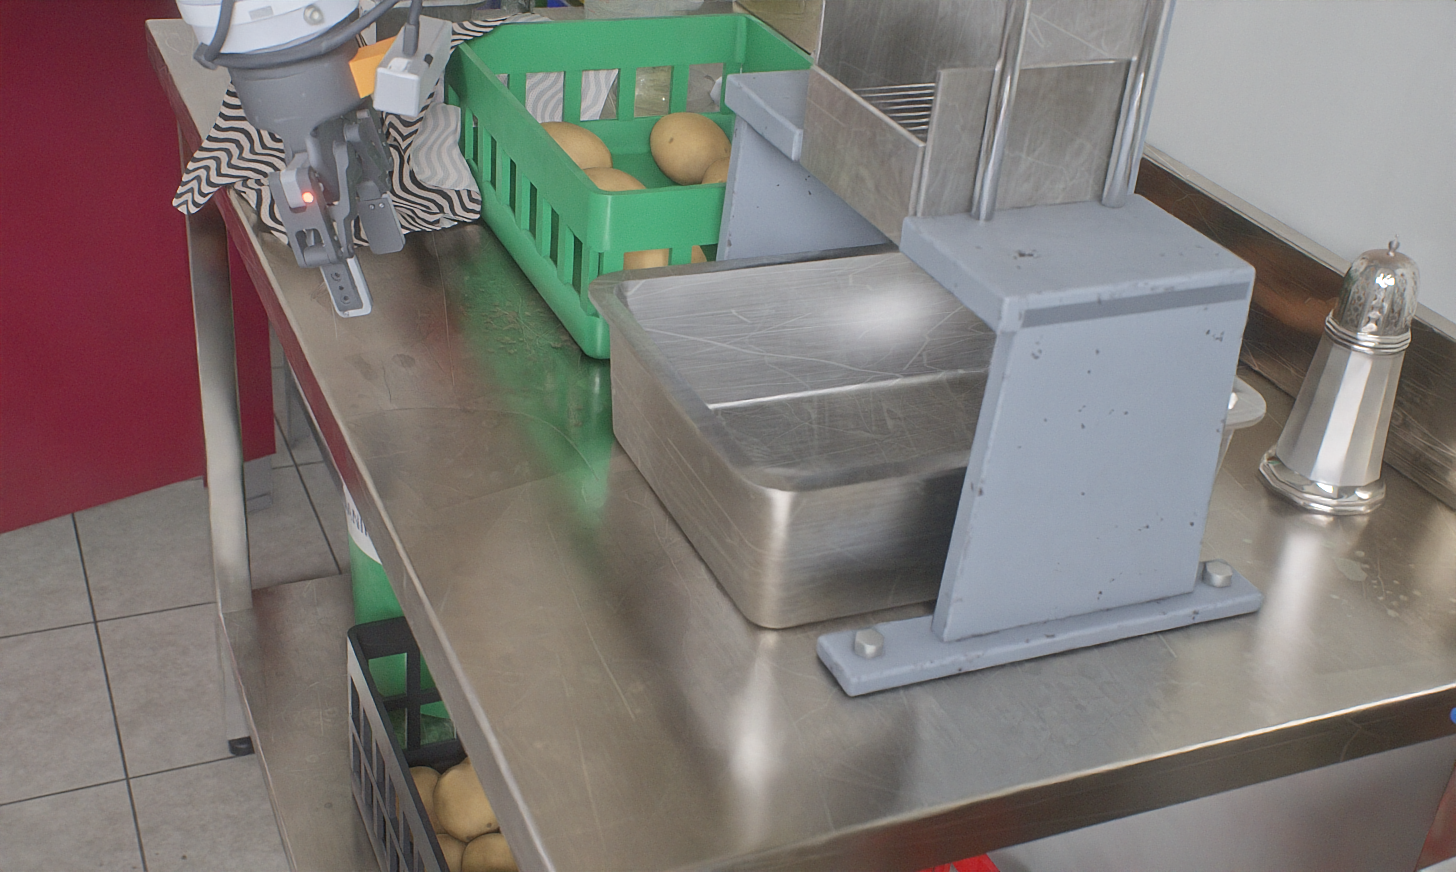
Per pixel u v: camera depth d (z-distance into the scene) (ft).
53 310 7.350
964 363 3.844
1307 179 3.974
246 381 8.129
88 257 7.347
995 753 2.754
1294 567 3.308
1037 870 5.483
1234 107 4.164
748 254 3.608
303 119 3.258
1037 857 5.472
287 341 3.918
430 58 3.245
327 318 3.876
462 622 2.937
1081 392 2.766
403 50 3.226
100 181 7.234
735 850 2.515
